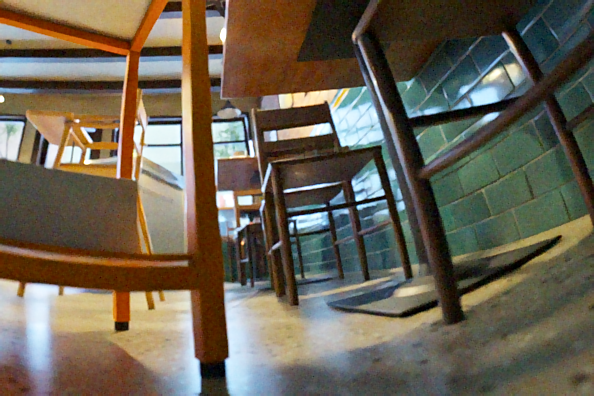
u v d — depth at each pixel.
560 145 0.598
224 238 3.804
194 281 0.315
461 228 0.923
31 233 0.323
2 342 0.287
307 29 0.998
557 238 0.395
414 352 0.210
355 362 0.232
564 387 0.055
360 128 1.799
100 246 0.351
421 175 0.376
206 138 0.446
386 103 0.464
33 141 4.560
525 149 0.716
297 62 1.125
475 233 0.847
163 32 4.117
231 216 3.401
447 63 1.102
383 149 1.535
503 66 0.837
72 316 0.637
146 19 0.907
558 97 0.629
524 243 0.573
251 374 0.249
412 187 0.382
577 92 0.570
